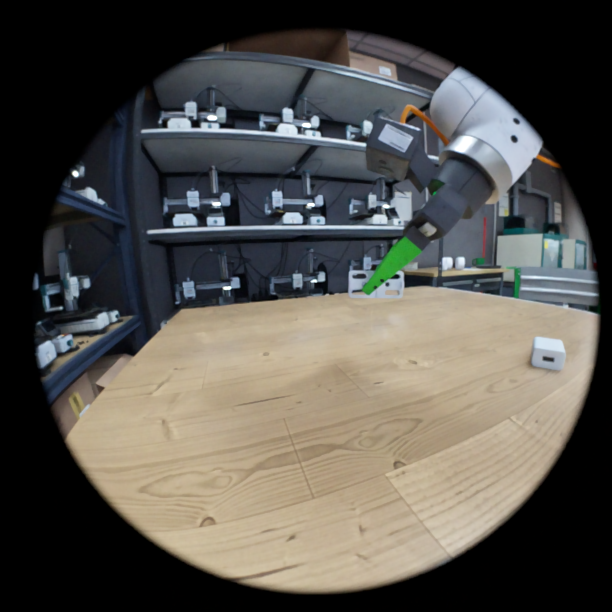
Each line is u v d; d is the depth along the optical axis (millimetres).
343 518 116
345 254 2204
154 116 1497
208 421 201
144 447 167
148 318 1752
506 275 2671
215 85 1170
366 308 616
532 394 206
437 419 190
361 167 1684
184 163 1393
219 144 1203
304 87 1341
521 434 159
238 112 1578
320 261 2135
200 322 549
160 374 291
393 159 226
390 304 652
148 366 315
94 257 1548
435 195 196
